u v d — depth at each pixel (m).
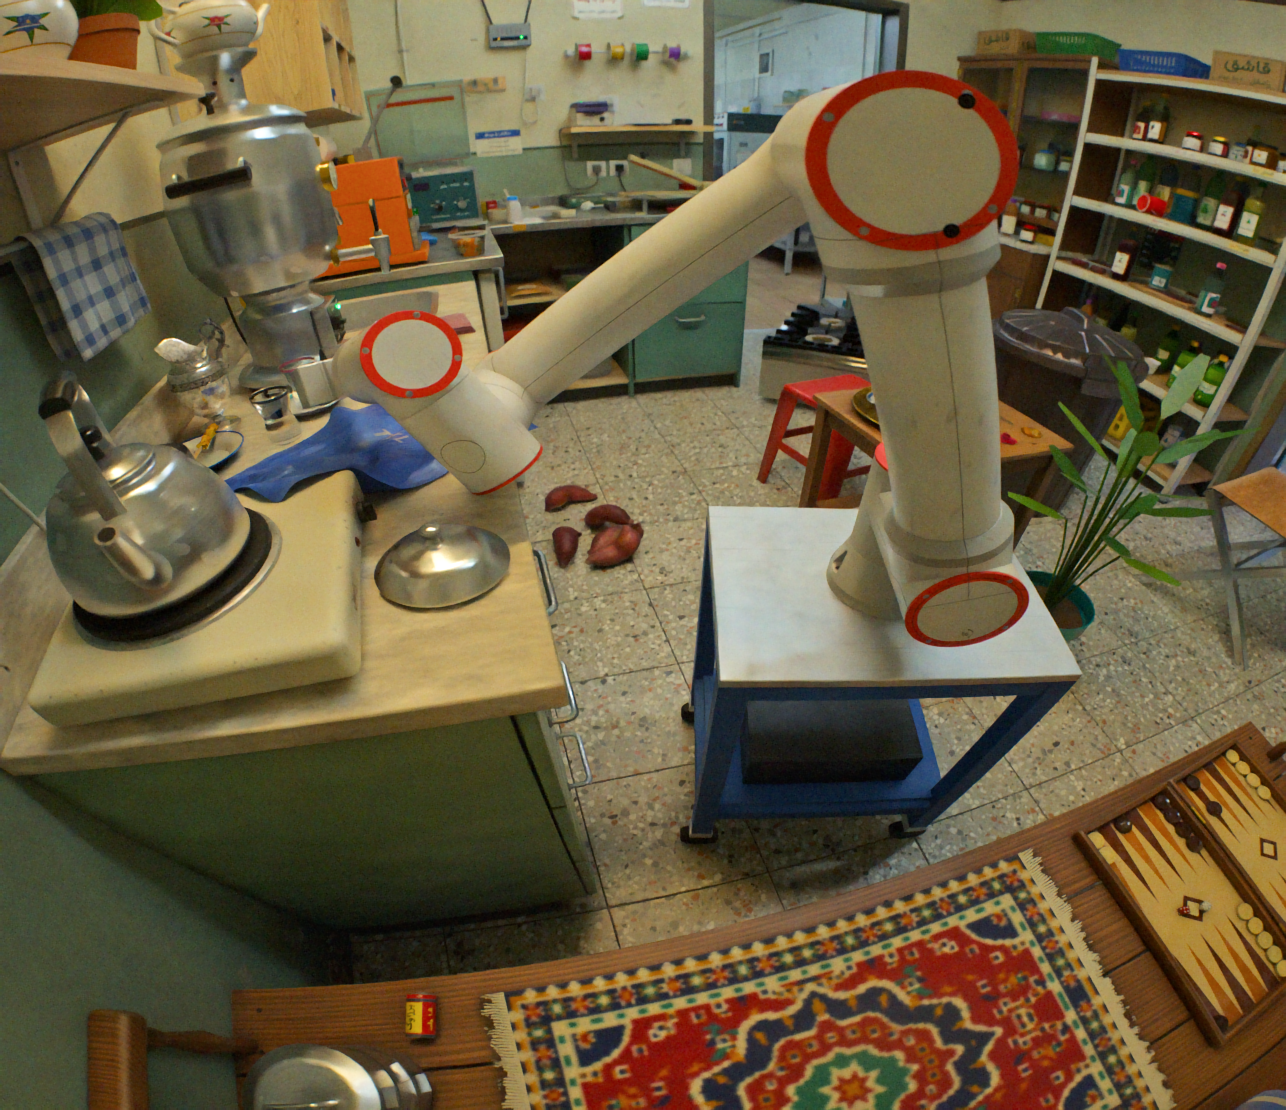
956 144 0.246
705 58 2.024
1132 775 1.156
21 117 0.281
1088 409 1.565
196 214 0.628
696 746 1.087
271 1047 0.509
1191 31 1.135
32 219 0.446
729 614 0.739
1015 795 1.157
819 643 0.699
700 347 2.514
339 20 1.108
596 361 0.550
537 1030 0.549
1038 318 1.578
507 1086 0.499
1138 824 0.688
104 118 0.398
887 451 0.464
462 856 0.692
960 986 0.558
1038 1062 0.466
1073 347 1.451
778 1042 0.530
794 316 2.749
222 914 0.629
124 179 0.629
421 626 0.485
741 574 0.794
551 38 1.859
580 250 2.647
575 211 2.189
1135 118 1.627
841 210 0.285
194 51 0.492
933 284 0.316
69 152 0.487
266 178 0.630
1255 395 1.704
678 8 1.823
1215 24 1.022
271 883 0.673
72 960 0.362
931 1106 0.448
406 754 0.482
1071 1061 0.457
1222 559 1.358
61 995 0.327
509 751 0.511
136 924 0.470
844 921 0.640
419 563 0.500
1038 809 1.124
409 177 1.354
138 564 0.330
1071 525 1.898
